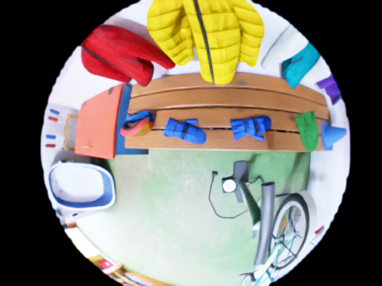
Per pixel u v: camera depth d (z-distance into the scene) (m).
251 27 0.144
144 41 0.224
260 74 0.458
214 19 0.121
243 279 0.638
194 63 0.471
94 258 0.649
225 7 0.090
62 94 0.375
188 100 0.514
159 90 0.543
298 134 0.419
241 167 0.757
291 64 0.223
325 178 0.421
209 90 0.499
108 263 0.847
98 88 0.558
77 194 0.704
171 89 0.535
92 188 0.875
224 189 0.747
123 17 0.123
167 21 0.137
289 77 0.288
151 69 0.381
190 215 0.819
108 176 0.919
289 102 0.429
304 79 0.294
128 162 0.926
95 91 0.582
